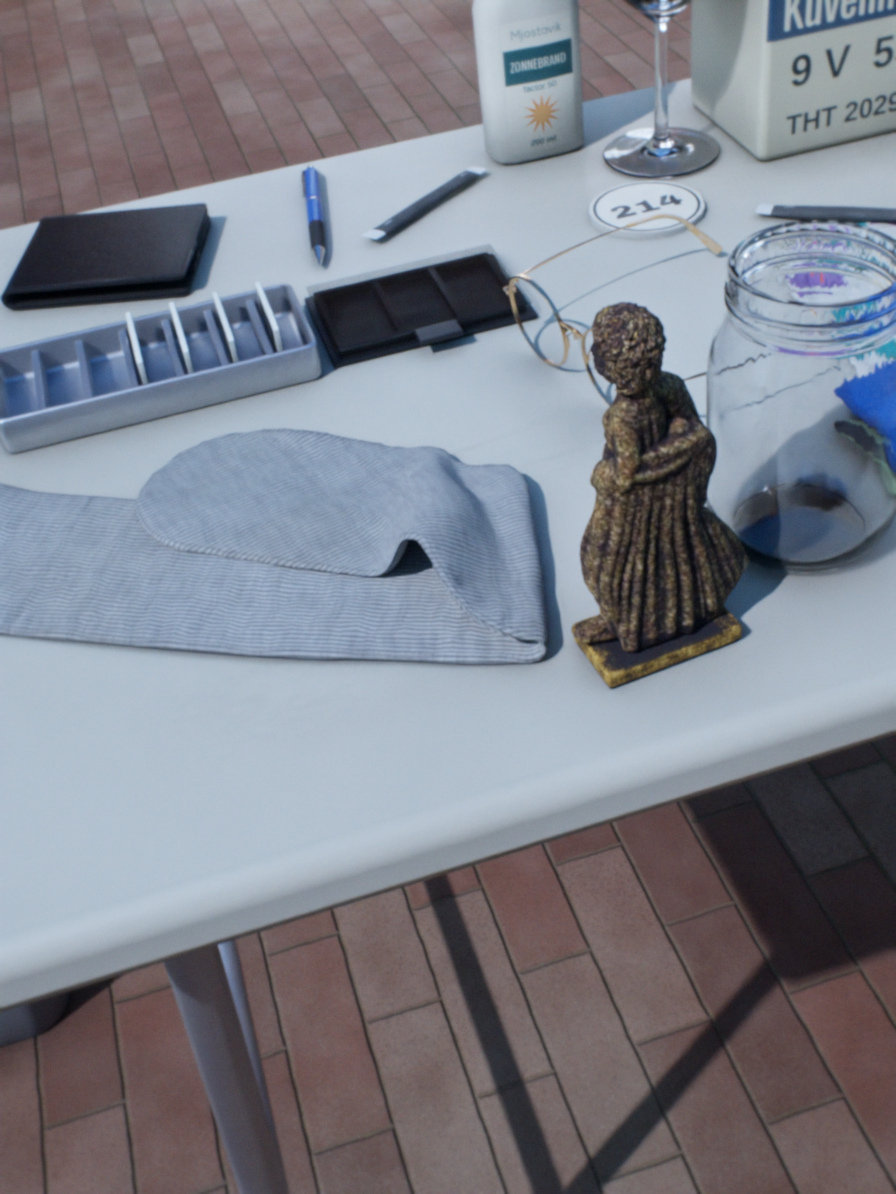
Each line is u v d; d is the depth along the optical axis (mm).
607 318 452
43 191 2702
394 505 620
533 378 713
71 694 567
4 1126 1204
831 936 1266
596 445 663
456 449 672
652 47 2960
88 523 647
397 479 643
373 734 533
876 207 816
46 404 712
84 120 2962
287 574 604
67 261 834
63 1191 1154
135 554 626
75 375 754
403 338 746
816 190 840
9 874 499
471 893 1342
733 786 1410
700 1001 1229
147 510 645
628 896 1321
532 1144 1145
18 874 498
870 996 1217
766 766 530
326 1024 1249
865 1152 1113
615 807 518
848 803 1380
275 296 773
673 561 514
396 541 573
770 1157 1117
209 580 607
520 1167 1131
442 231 848
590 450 660
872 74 856
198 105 2963
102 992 1298
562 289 779
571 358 724
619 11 3146
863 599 564
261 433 690
